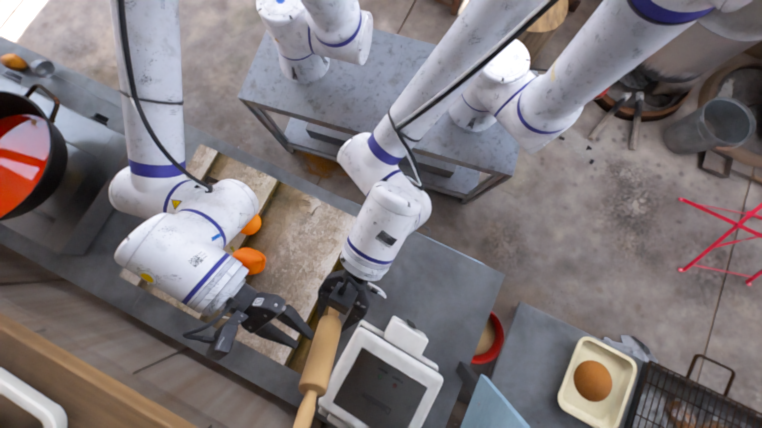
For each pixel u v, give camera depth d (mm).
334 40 828
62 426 333
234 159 896
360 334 696
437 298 815
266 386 779
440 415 762
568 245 1624
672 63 1449
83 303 822
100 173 804
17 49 975
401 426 659
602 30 447
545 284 1588
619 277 1590
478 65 411
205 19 1916
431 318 806
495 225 1649
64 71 958
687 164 1700
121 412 346
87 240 820
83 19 1927
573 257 1612
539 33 1490
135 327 827
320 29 812
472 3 423
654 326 1543
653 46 425
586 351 781
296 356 790
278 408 783
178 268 433
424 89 493
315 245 844
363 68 1153
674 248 1614
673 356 1515
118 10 404
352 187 1699
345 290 495
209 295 447
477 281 822
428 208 648
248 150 1748
